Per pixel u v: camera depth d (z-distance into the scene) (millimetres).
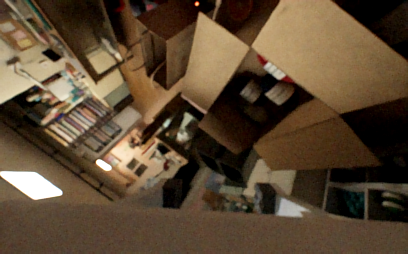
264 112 616
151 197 83
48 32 1453
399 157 1125
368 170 1225
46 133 4535
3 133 3207
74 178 3546
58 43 1486
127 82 3626
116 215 52
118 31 2187
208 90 513
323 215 66
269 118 682
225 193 3163
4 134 3196
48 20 1266
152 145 3483
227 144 725
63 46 1517
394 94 236
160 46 496
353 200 1252
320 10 208
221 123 649
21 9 1229
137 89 3608
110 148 4960
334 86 283
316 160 427
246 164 1326
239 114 683
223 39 335
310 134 402
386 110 1065
